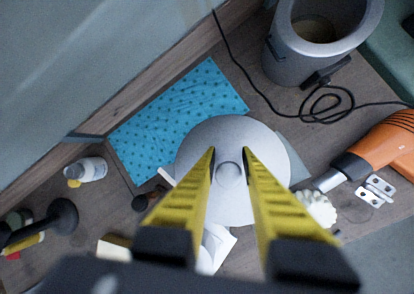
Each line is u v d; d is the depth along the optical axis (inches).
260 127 6.83
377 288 40.47
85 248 21.92
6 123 2.97
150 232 2.70
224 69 17.77
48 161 19.49
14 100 2.69
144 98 19.34
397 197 14.37
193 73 18.51
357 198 15.03
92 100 3.68
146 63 3.63
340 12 11.99
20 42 3.02
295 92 16.19
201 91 18.28
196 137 7.34
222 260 17.21
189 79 18.62
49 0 2.86
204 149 7.17
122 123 20.64
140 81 16.29
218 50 17.91
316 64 11.53
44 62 2.47
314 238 2.66
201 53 17.95
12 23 3.06
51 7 2.85
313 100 15.84
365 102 14.90
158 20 2.89
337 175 13.78
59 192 22.92
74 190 22.33
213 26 15.34
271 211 3.08
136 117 20.15
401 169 13.06
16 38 3.04
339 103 14.95
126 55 3.15
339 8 11.89
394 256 39.71
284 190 3.54
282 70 13.68
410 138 11.60
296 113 16.17
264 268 2.78
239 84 17.41
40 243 23.71
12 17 3.06
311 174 15.87
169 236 2.57
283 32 11.01
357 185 15.03
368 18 9.90
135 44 3.05
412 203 14.13
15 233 17.34
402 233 39.36
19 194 22.58
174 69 17.72
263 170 4.59
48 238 23.37
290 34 10.89
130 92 16.91
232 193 6.89
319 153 15.72
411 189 14.15
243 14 16.25
